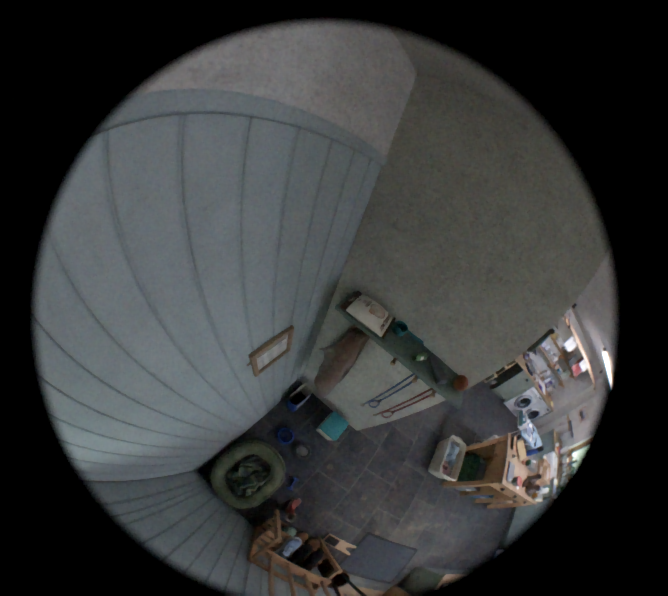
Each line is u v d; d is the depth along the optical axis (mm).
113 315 134
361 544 687
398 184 431
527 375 1657
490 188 256
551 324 247
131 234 114
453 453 1315
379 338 615
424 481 1225
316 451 1365
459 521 732
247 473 956
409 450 1499
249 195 228
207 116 87
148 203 112
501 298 371
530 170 133
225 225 232
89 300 88
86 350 95
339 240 557
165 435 363
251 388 773
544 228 183
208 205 186
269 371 827
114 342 146
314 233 433
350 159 321
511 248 292
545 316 262
